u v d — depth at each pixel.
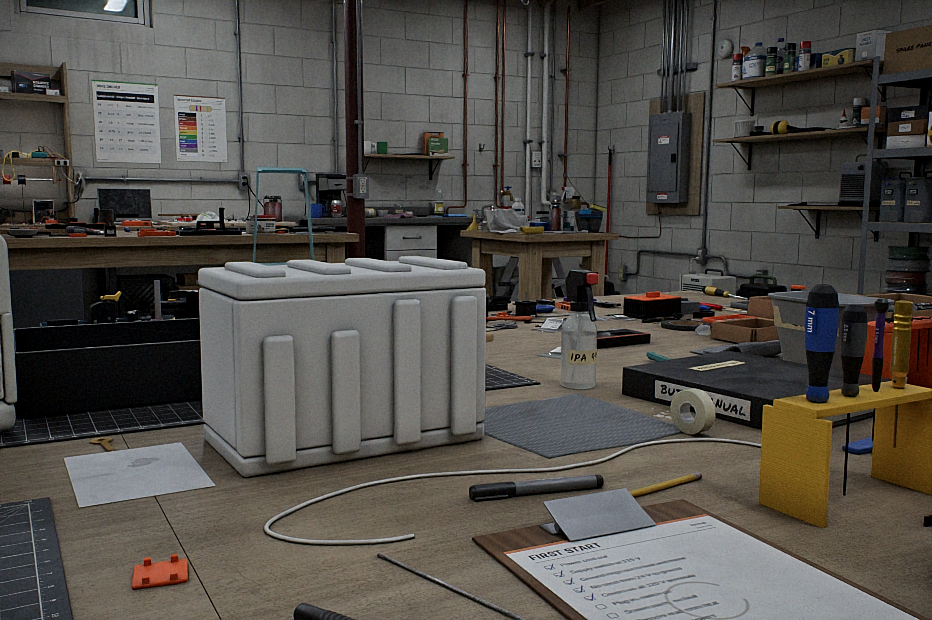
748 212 6.104
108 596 0.648
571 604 0.628
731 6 6.145
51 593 0.647
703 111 6.415
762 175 5.976
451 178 6.959
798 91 5.681
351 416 0.952
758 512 0.824
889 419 0.912
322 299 0.932
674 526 0.777
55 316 5.054
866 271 5.317
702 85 6.428
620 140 7.291
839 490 0.889
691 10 6.490
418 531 0.771
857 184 5.098
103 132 5.705
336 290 0.939
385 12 6.533
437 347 1.011
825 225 5.552
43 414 1.152
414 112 6.737
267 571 0.689
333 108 6.424
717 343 1.774
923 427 0.881
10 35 5.405
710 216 6.427
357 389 0.952
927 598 0.654
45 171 5.575
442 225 6.935
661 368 1.296
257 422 0.911
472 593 0.652
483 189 7.106
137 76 5.767
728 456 1.001
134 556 0.718
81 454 0.998
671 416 1.110
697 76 6.468
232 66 6.047
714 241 6.404
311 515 0.809
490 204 6.932
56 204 5.626
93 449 1.017
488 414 1.182
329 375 0.946
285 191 6.324
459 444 1.041
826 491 0.784
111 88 5.699
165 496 0.859
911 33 4.554
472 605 0.633
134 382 1.198
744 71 5.825
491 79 7.025
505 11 6.967
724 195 6.293
